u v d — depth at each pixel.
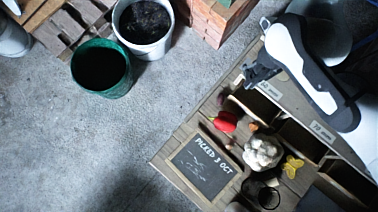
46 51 1.889
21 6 1.641
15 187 1.719
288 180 0.991
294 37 0.485
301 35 0.480
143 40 1.623
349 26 1.982
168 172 0.986
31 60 1.874
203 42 1.931
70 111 1.816
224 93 1.046
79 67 1.650
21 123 1.793
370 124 0.405
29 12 1.635
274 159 0.900
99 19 1.687
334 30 0.517
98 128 1.800
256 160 0.919
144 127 1.809
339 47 0.523
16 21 1.789
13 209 1.694
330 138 0.872
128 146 1.783
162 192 1.735
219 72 1.893
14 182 1.724
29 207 1.699
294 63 0.488
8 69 1.859
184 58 1.905
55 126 1.795
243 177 0.990
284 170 0.998
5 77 1.848
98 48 1.690
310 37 0.489
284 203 0.976
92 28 1.795
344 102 0.417
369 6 2.016
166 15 1.660
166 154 0.998
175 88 1.864
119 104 1.833
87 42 1.575
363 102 0.413
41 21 1.626
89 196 1.720
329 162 0.972
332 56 0.531
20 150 1.761
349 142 0.444
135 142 1.789
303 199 0.968
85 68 1.735
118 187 1.734
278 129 0.983
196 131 1.007
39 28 1.634
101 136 1.791
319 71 0.448
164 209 1.717
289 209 0.973
